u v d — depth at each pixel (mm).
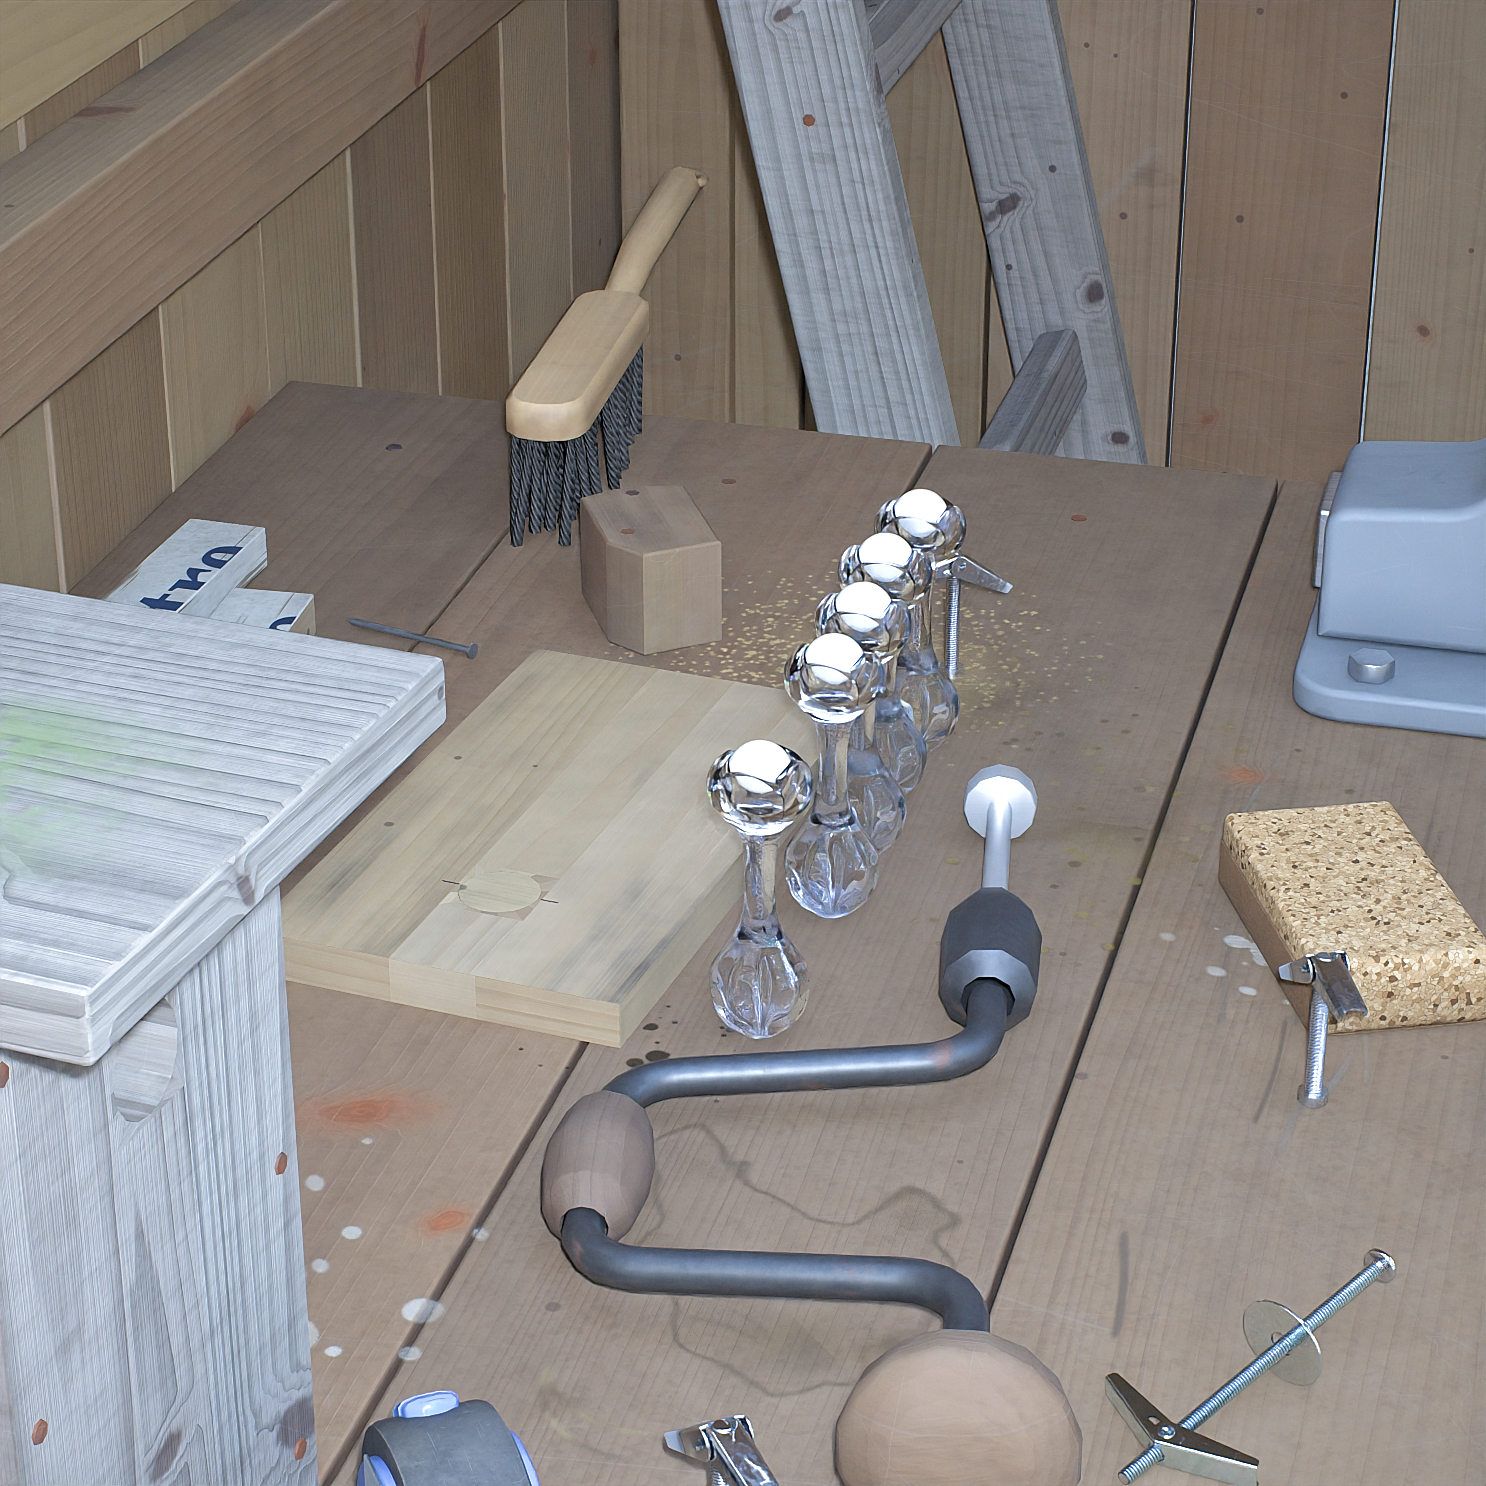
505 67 2028
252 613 1465
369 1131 1158
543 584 1534
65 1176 819
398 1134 1156
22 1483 823
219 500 1617
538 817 1311
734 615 1507
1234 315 2203
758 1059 1152
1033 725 1416
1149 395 2242
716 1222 1113
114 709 845
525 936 1235
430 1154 1146
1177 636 1489
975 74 2071
